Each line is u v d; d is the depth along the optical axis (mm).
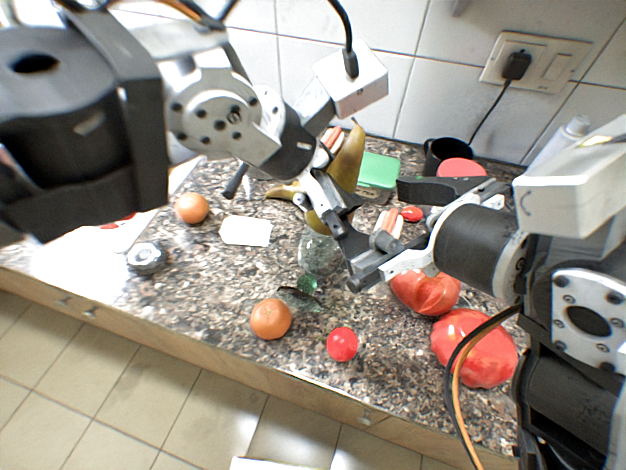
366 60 224
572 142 570
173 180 703
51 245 604
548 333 185
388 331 507
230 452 1123
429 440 754
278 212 652
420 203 317
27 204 140
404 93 692
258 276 565
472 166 569
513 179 709
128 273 569
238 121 187
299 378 472
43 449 1128
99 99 129
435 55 614
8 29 138
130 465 1101
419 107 705
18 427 1167
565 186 116
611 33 507
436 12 561
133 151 157
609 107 586
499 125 678
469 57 598
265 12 656
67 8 143
